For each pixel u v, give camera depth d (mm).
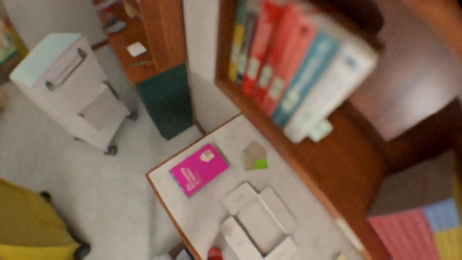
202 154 669
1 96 1557
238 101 371
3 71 1759
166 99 1232
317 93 230
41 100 750
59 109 819
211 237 580
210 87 1035
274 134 339
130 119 1717
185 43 977
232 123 815
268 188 663
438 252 114
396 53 216
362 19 237
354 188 299
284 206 635
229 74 394
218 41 305
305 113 268
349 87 185
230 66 372
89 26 1988
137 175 1516
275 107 326
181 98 1342
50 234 821
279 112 324
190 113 1603
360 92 330
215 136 775
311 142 340
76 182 1395
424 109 209
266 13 217
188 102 1447
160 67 970
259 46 269
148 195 1445
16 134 1501
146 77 956
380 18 206
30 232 636
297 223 606
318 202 670
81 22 1843
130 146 1643
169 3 683
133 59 1010
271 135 338
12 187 753
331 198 286
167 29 797
